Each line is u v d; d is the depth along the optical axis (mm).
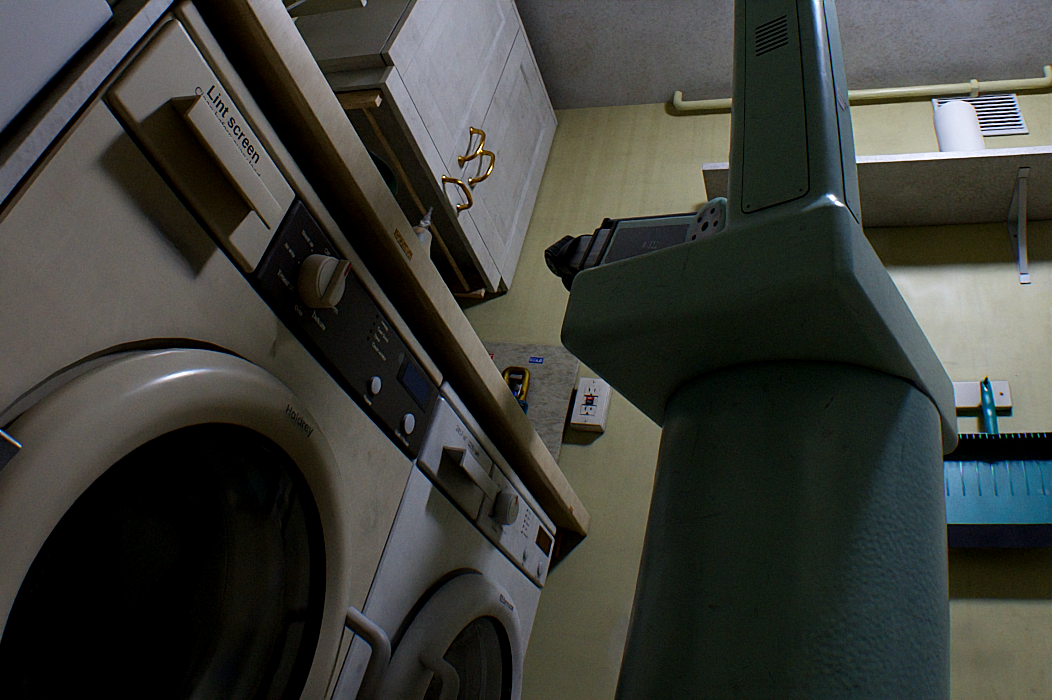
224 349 599
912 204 1608
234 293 615
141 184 534
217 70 616
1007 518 1073
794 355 586
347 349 751
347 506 660
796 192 608
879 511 487
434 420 911
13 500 366
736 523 513
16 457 383
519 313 1883
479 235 1783
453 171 1688
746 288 566
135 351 522
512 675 985
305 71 688
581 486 1480
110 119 512
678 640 475
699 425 607
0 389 410
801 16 769
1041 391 1251
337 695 674
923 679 408
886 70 1970
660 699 450
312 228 715
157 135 547
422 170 1684
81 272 478
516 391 1632
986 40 1803
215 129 559
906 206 1617
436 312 890
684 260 635
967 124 1605
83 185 486
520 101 2096
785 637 433
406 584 819
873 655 413
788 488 513
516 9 2110
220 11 642
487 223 1839
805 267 539
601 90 2330
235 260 624
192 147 580
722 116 2161
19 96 464
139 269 525
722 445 572
